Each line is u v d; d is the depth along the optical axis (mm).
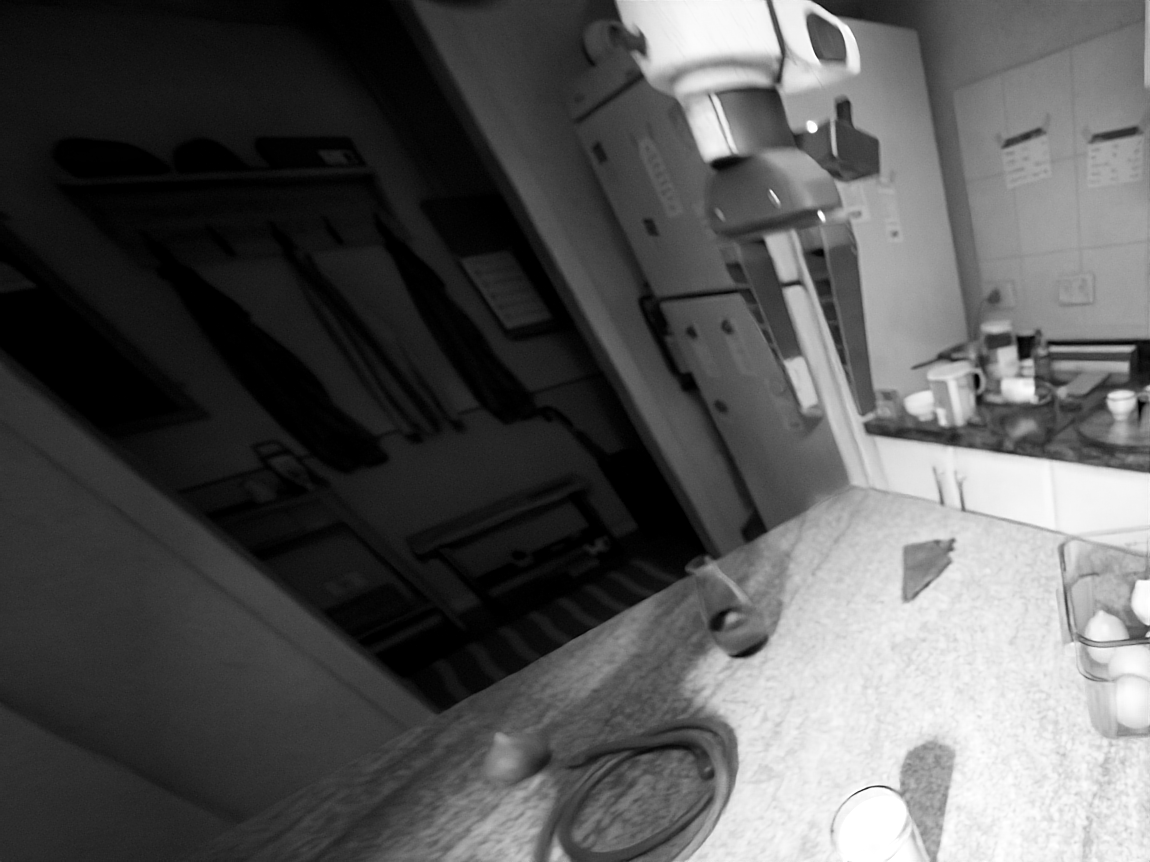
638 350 1937
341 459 2276
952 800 596
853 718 721
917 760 648
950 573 982
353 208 2172
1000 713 689
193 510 1333
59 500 1151
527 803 684
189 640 1327
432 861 633
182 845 1301
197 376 1998
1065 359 1522
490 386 2516
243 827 724
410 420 2458
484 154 1569
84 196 1743
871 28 1206
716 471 2277
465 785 726
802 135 343
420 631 2658
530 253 2527
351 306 2166
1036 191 1407
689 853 581
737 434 1748
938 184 1469
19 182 1668
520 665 2270
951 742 663
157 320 1907
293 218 2066
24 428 1097
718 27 272
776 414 1531
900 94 1306
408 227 2311
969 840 555
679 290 1466
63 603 1184
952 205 1577
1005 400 1289
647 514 3176
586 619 2505
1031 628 819
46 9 1638
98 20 1701
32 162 1676
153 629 1283
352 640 1608
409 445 2475
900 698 738
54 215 1722
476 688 2181
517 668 2253
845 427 1425
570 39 1597
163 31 1787
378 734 1643
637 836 619
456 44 1420
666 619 998
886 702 736
